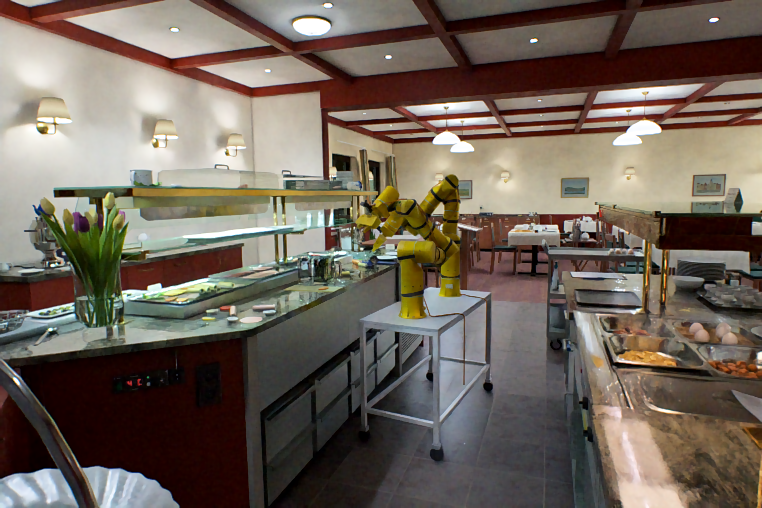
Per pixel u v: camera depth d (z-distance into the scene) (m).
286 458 2.099
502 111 8.569
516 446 2.627
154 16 3.965
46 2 3.657
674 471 0.825
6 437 1.223
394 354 3.572
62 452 0.181
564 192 11.392
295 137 6.495
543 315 5.468
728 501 0.743
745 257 5.078
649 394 1.233
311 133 6.410
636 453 0.884
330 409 2.462
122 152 4.670
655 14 4.067
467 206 12.194
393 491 2.240
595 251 4.458
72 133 4.176
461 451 2.583
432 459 2.508
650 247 2.080
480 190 12.041
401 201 2.830
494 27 4.074
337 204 3.747
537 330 4.866
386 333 3.379
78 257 1.639
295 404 2.111
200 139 5.707
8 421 1.259
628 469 0.833
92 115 4.354
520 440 2.690
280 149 6.591
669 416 1.029
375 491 2.242
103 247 1.697
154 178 5.057
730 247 0.894
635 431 0.966
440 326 2.456
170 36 4.456
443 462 2.478
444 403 3.183
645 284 2.103
